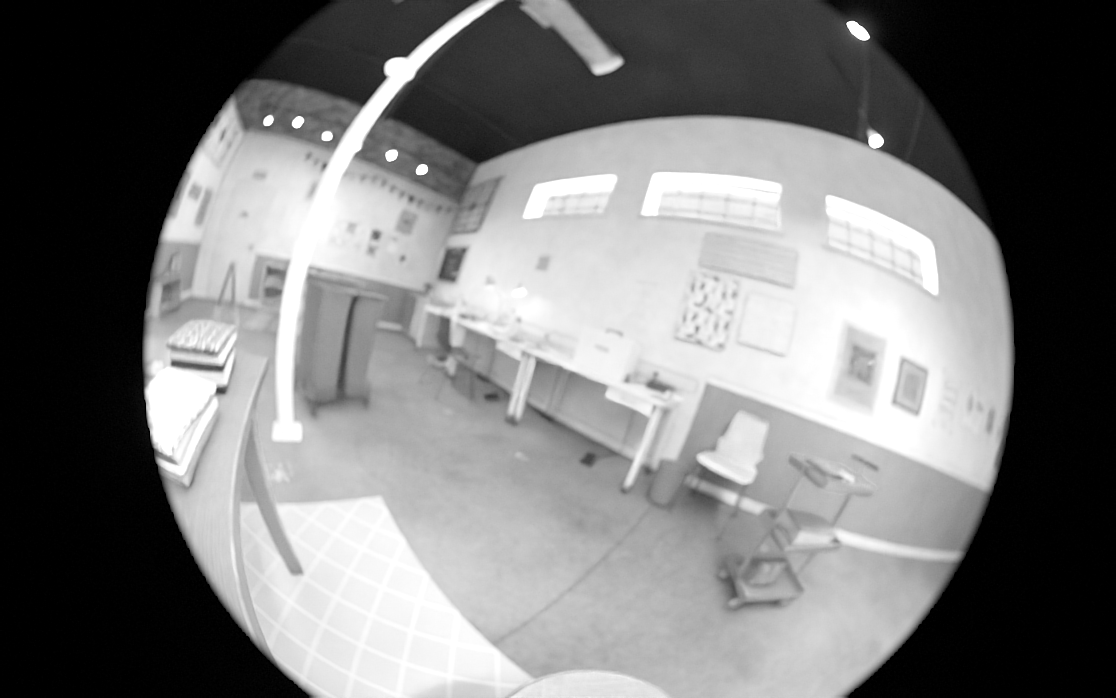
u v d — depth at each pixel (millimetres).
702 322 2204
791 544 666
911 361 1012
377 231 3887
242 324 1472
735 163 2057
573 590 835
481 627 535
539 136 3647
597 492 1718
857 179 1242
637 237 2662
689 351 2282
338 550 532
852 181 1289
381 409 1745
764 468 1777
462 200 5083
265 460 606
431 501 1098
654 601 819
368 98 2121
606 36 1348
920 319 946
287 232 2363
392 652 276
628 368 2110
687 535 1378
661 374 2368
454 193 4877
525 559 953
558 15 786
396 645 311
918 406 917
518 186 3947
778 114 1568
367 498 883
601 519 1415
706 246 2215
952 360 622
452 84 2266
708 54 1215
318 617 215
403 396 2143
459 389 2902
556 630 608
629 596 842
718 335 2116
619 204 2820
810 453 1563
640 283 2601
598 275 2888
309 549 435
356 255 3715
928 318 871
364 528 715
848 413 1410
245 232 1558
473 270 4305
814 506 1436
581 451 2340
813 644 313
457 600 616
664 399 1763
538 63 1911
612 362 2092
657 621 697
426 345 4317
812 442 1569
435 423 1924
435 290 5093
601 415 2706
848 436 1373
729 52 1065
